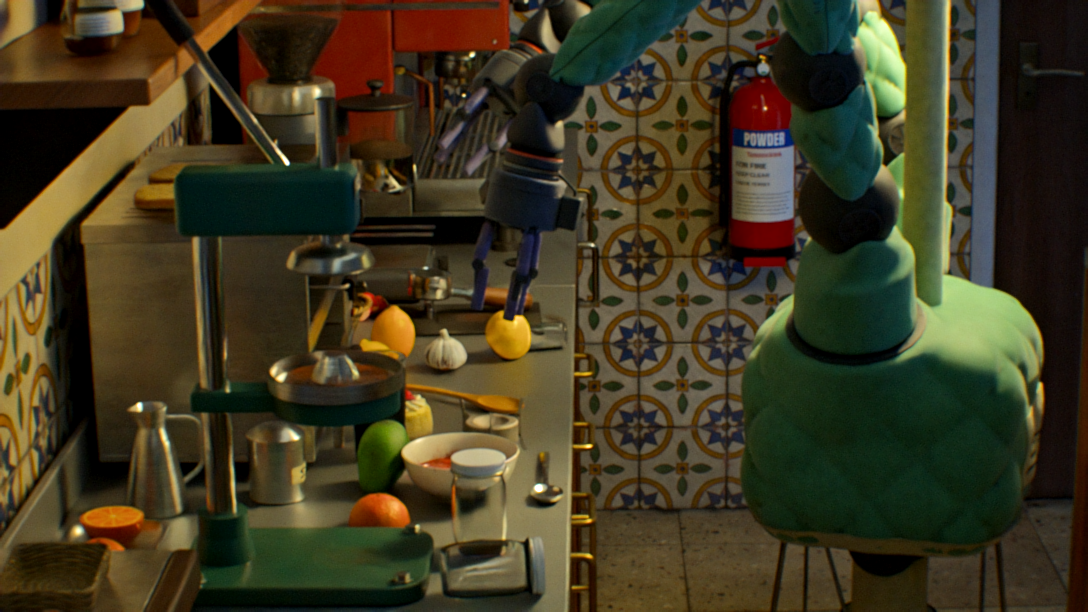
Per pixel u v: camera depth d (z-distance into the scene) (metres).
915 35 2.747
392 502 2.673
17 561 2.179
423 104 4.631
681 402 5.309
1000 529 2.748
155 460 2.706
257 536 2.592
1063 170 5.175
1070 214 5.200
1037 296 5.248
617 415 5.319
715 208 5.196
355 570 2.487
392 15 3.877
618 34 2.469
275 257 2.789
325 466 2.897
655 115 5.146
